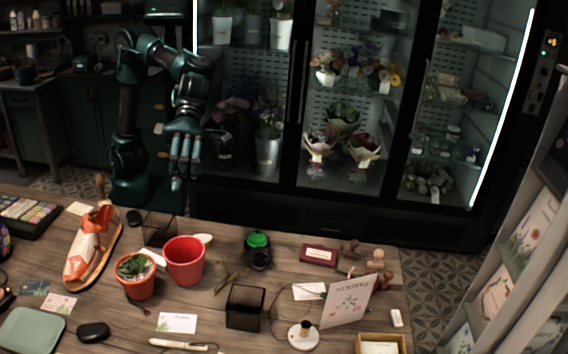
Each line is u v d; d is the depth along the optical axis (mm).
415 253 2412
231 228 1112
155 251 994
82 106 2650
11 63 2797
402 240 2382
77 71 2526
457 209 2209
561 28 1550
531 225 629
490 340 683
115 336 740
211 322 809
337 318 810
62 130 2765
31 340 682
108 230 954
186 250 939
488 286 751
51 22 2569
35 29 2586
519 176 2258
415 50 1764
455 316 836
